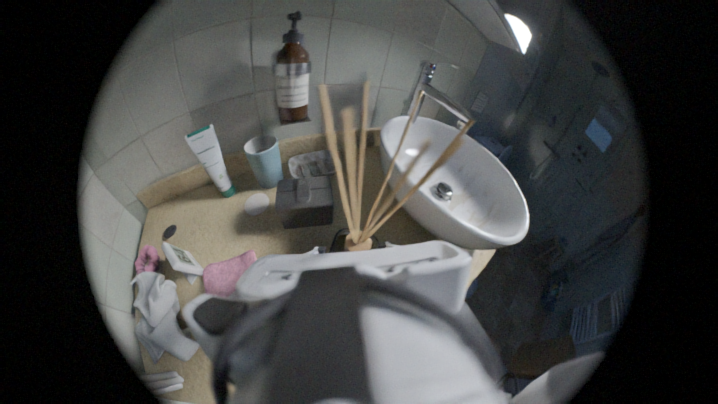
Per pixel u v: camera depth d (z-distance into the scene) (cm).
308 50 21.5
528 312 84.1
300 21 16.0
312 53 22.3
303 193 23.9
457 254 10.6
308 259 13.6
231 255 21.1
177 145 18.3
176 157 19.6
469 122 7.8
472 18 20.8
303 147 37.3
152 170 16.0
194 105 16.4
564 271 90.9
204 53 11.1
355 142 44.5
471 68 39.5
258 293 8.0
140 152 11.5
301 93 22.8
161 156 16.5
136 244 14.2
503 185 34.0
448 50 31.4
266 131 30.5
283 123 25.4
